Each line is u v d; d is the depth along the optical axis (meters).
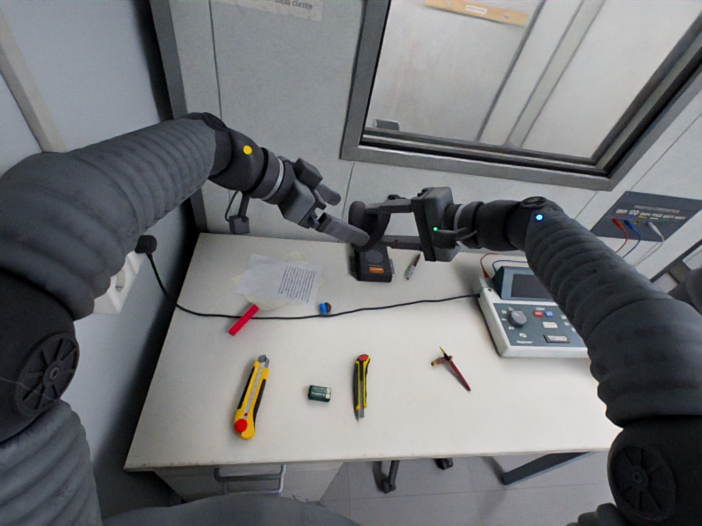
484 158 0.920
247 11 0.636
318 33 0.670
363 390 0.757
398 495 1.289
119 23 0.608
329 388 0.740
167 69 0.695
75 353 0.183
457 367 0.852
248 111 0.771
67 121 0.487
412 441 0.714
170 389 0.698
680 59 0.824
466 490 1.342
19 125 0.403
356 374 0.778
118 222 0.215
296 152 0.855
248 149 0.417
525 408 0.811
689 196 1.068
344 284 0.967
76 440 0.211
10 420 0.153
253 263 0.958
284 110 0.775
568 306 0.307
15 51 0.371
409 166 0.901
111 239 0.208
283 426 0.689
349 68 0.721
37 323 0.160
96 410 0.613
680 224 1.156
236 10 0.633
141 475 0.837
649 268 1.335
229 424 0.674
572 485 1.426
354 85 0.740
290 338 0.823
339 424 0.711
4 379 0.145
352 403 0.745
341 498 1.250
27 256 0.167
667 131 0.891
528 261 0.395
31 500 0.182
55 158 0.201
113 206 0.211
